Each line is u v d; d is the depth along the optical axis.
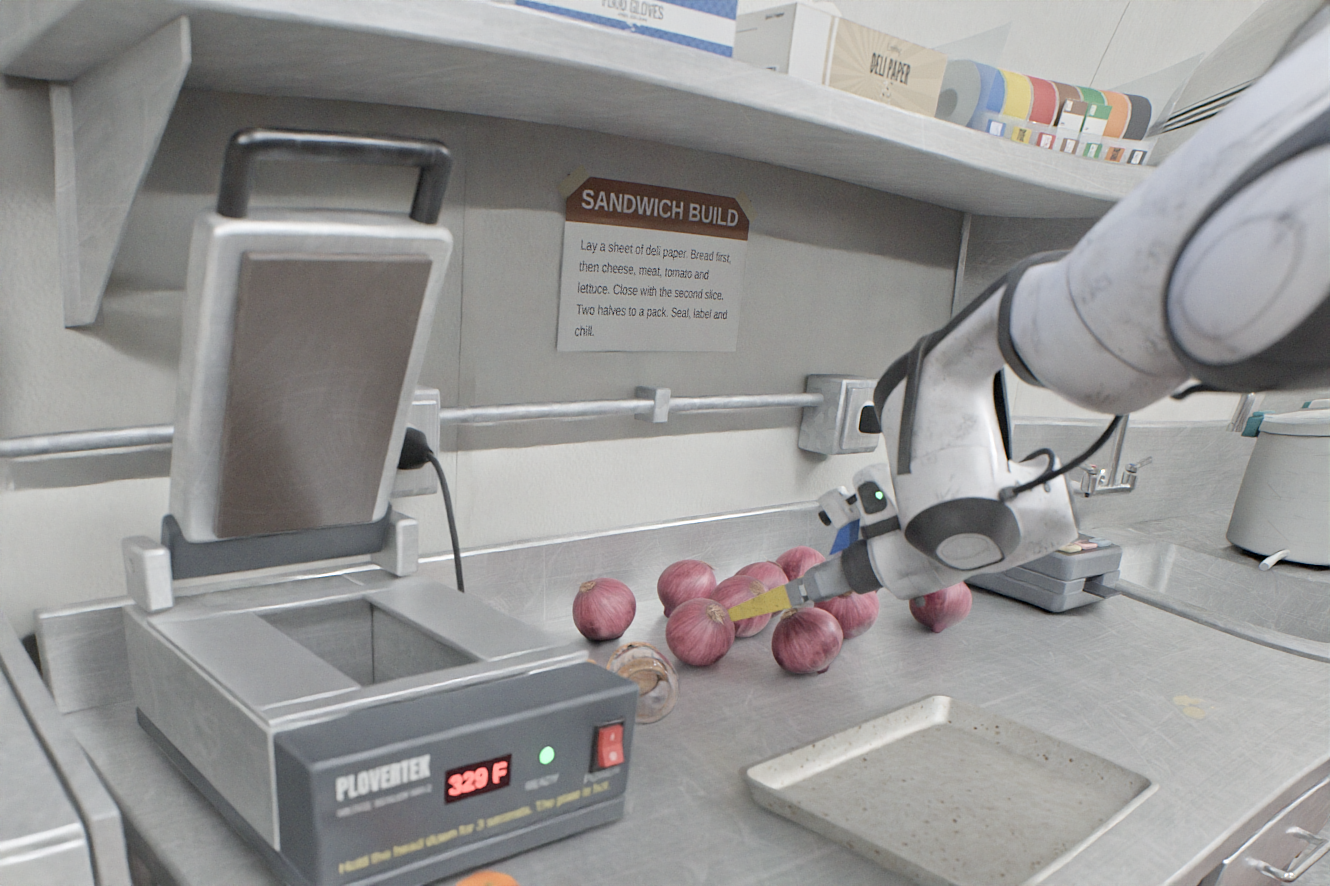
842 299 1.364
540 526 1.229
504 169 1.003
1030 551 0.836
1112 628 1.330
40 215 0.784
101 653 0.938
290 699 0.669
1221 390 0.520
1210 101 1.446
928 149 0.917
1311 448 1.748
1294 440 1.770
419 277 0.715
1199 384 0.539
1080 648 1.239
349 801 0.622
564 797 0.736
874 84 0.927
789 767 0.865
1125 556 1.853
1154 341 0.526
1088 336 0.554
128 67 0.635
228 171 0.607
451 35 0.620
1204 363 0.433
